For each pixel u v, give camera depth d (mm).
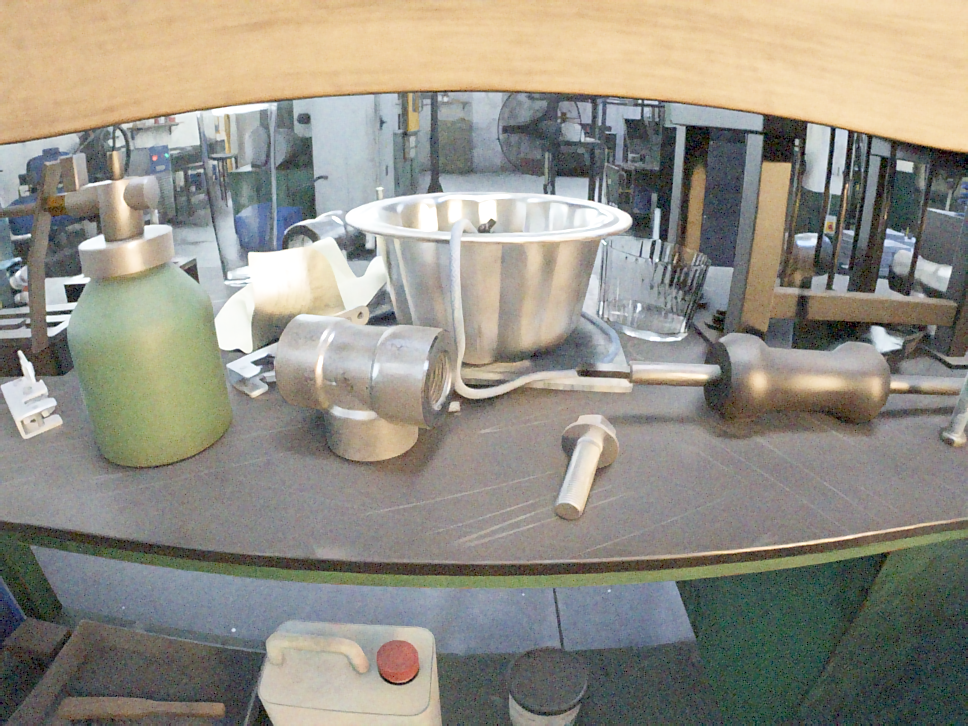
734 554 206
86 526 205
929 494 226
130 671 735
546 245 296
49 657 702
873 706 410
